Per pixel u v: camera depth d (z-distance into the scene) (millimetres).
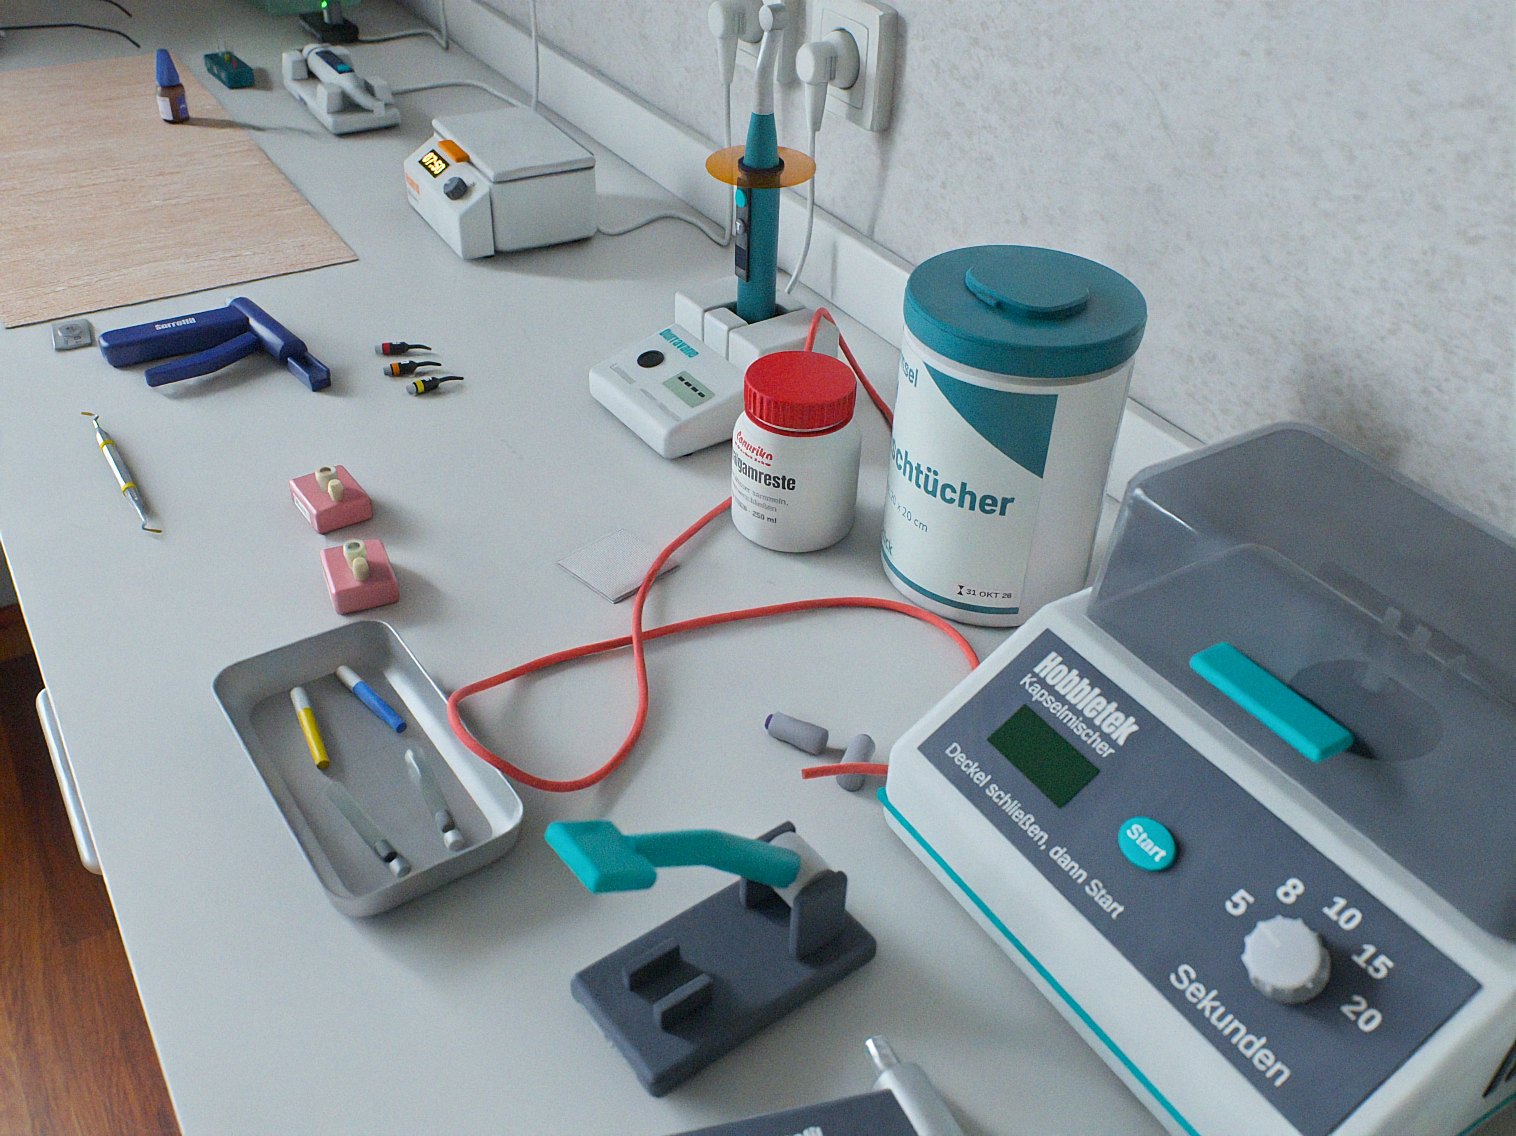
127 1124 1460
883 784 642
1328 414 708
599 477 846
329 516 783
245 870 589
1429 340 647
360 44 1553
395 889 561
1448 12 594
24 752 1898
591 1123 499
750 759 652
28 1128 1453
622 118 1260
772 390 743
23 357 945
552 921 572
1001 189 872
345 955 555
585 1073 516
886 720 677
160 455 851
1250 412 752
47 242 1095
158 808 616
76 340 961
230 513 803
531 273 1079
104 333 939
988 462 676
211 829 607
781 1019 537
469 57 1526
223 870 588
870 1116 484
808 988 533
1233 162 713
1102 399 666
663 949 529
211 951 555
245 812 616
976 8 844
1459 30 593
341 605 725
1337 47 644
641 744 658
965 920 579
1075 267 708
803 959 541
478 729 663
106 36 1547
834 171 1024
